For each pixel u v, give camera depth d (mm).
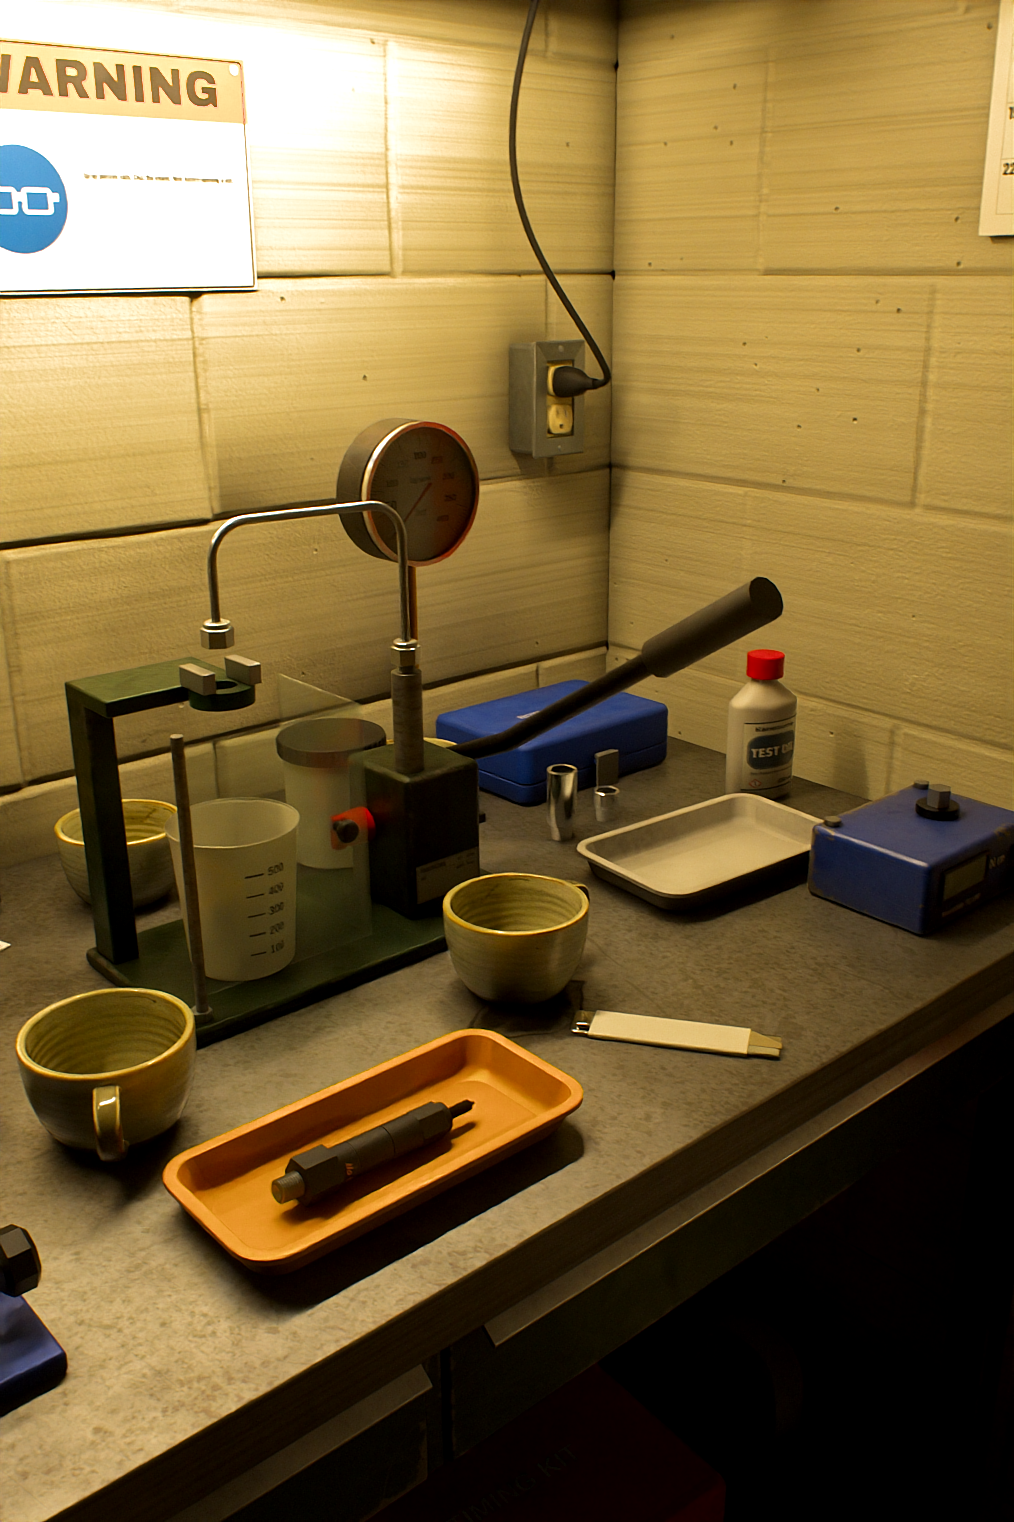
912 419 1224
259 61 1133
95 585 1157
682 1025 901
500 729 1306
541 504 1466
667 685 1531
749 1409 1491
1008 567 1187
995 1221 1209
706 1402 1501
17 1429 592
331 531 1300
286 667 1305
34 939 1033
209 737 1269
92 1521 563
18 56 1005
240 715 1285
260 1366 626
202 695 891
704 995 946
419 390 1325
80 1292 673
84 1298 669
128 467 1149
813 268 1265
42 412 1089
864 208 1211
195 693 893
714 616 825
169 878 1077
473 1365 754
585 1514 1272
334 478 1287
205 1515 620
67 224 1061
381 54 1205
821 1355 1592
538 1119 766
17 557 1106
